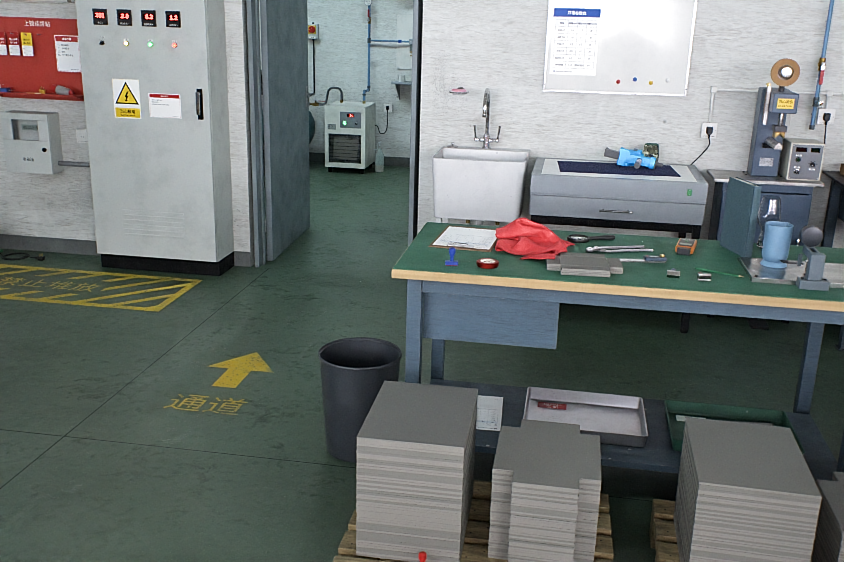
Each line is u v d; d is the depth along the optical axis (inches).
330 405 131.49
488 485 117.75
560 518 96.67
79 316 191.32
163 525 116.22
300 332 185.16
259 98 219.46
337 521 117.98
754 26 193.00
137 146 213.59
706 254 127.70
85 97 212.34
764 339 187.88
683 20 194.57
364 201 309.78
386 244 254.87
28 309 194.83
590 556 99.94
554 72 202.38
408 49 363.83
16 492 123.22
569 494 95.60
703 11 193.91
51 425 142.55
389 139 376.45
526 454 102.39
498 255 124.55
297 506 121.26
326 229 270.08
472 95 207.67
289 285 215.74
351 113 352.01
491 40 203.39
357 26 365.34
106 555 109.77
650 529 115.67
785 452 99.47
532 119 206.83
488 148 207.44
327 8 365.39
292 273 225.35
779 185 189.40
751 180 189.73
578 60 200.73
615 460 120.71
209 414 147.53
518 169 190.93
